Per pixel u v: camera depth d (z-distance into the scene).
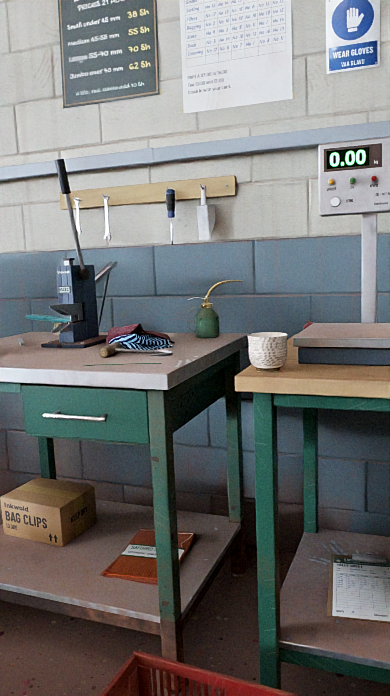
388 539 1.846
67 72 2.211
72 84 2.211
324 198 1.532
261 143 1.942
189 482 2.308
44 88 2.262
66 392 1.465
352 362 1.309
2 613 1.878
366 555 1.725
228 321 2.139
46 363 1.506
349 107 1.870
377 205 1.487
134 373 1.336
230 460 1.979
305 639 1.378
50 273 2.388
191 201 2.117
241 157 2.024
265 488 1.306
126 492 2.425
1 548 1.890
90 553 1.836
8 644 1.720
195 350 1.623
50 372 1.421
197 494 2.306
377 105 1.839
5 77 2.318
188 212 2.128
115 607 1.541
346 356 1.311
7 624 1.819
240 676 1.551
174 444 2.309
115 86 2.150
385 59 1.809
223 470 2.245
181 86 2.061
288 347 1.608
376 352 1.286
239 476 1.978
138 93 2.121
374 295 1.562
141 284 2.244
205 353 1.563
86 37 2.161
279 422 2.130
